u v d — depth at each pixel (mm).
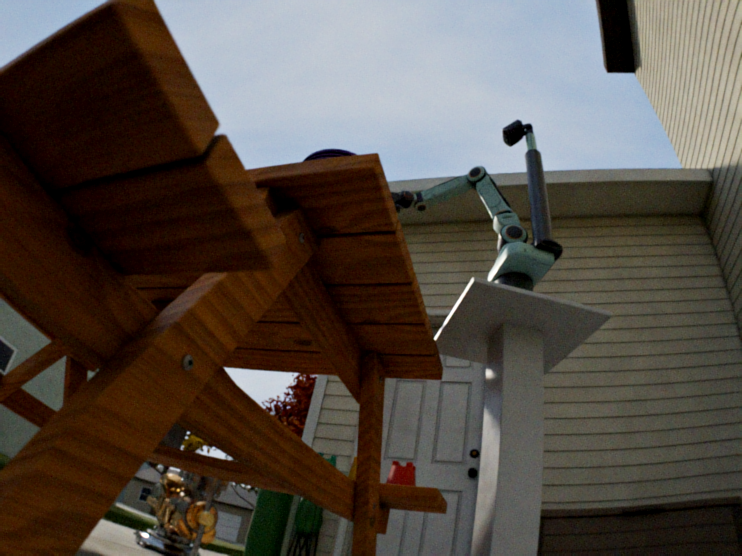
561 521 1853
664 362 2773
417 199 1509
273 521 2595
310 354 1212
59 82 247
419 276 3874
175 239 369
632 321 3049
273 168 733
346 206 738
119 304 427
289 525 2813
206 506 1744
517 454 833
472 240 3957
